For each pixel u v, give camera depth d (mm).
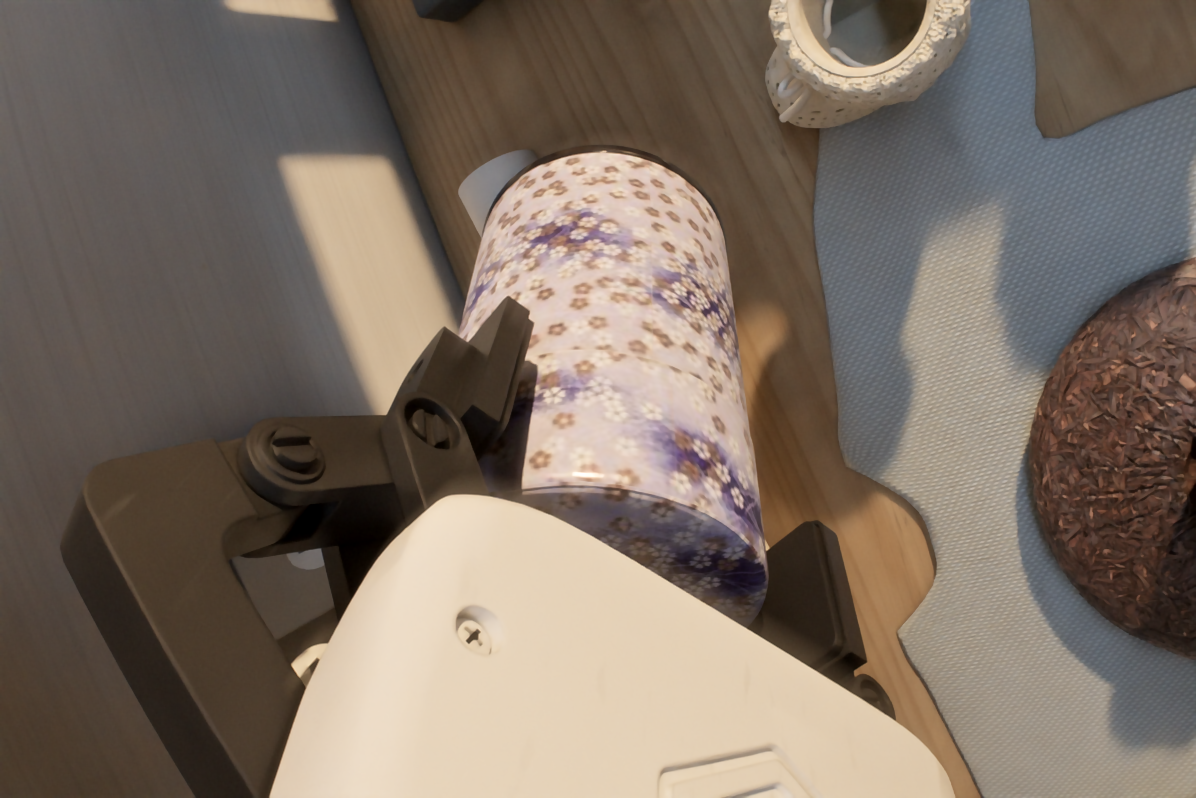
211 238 406
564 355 163
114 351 349
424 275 527
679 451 151
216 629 81
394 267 507
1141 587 348
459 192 465
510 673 77
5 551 290
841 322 417
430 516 89
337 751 66
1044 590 396
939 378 398
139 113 386
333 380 448
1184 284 312
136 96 387
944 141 366
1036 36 334
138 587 78
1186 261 313
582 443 146
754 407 458
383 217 511
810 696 108
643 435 150
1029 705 415
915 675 449
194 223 400
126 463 86
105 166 365
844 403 428
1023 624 406
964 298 381
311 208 465
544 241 194
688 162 438
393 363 486
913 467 416
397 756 65
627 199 205
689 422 158
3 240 317
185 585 82
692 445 154
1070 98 334
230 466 97
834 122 373
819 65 294
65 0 362
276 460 99
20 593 290
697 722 89
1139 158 324
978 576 412
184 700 76
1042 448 362
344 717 69
